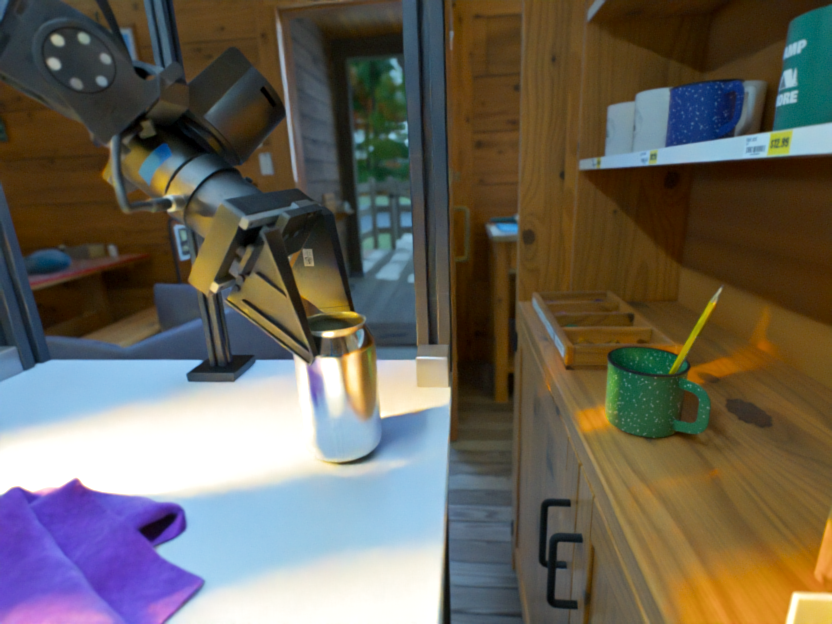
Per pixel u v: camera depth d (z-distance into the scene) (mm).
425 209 483
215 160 335
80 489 311
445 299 501
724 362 697
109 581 258
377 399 368
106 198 2816
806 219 640
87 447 406
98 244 2838
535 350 836
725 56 829
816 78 377
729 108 580
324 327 389
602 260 1020
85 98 285
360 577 259
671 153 541
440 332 513
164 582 259
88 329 2789
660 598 320
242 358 568
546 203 1020
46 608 229
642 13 852
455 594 1248
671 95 617
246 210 299
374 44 4750
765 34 720
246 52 2489
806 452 472
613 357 557
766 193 723
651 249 1002
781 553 352
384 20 4296
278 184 2651
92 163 2762
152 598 249
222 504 324
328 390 338
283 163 2614
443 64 436
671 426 505
